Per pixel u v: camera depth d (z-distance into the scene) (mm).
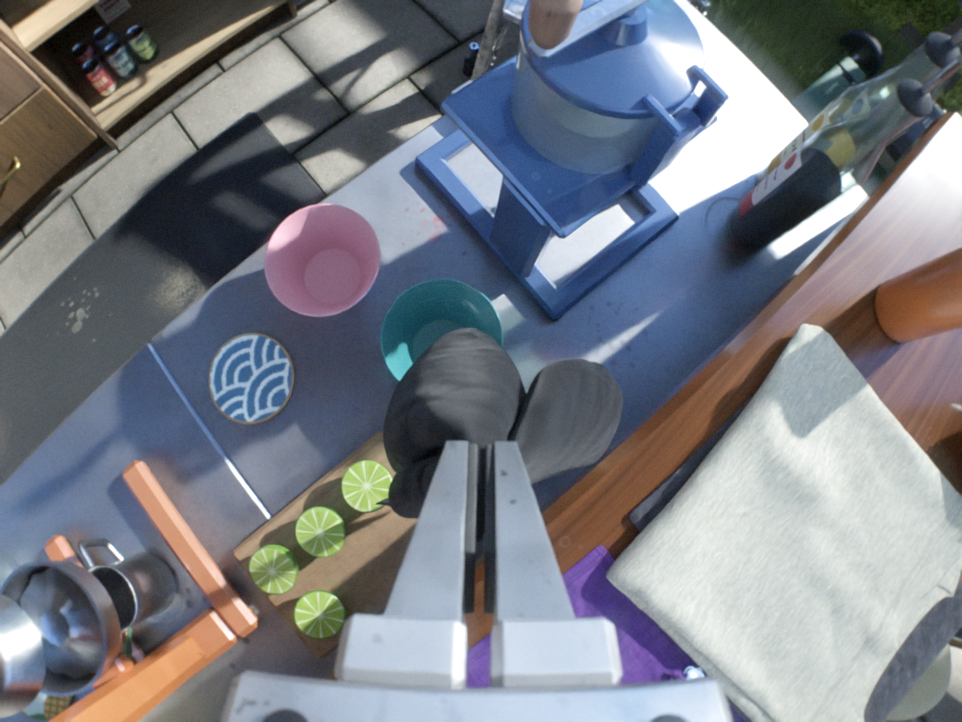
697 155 656
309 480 578
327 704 62
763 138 667
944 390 453
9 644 287
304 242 585
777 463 405
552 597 93
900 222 475
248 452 578
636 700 63
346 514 561
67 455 564
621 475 426
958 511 417
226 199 1520
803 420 421
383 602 550
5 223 1432
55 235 1483
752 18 1732
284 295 552
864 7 1794
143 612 484
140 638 539
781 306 454
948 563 420
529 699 64
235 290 602
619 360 613
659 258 633
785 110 677
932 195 484
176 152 1540
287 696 63
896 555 412
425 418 158
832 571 405
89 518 555
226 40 1552
